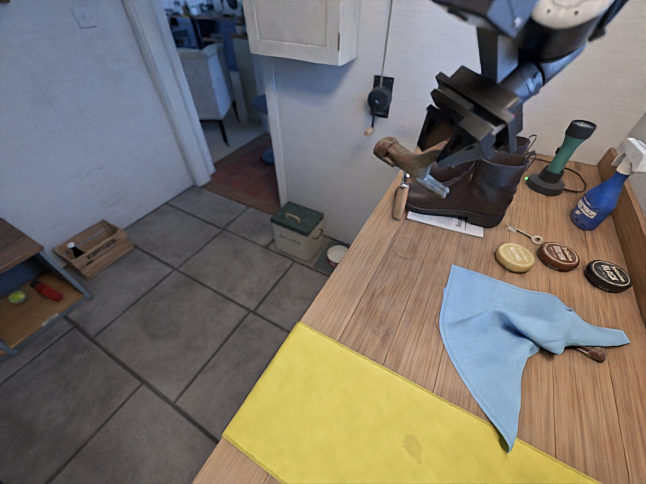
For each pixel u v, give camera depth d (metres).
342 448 0.413
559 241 0.725
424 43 1.034
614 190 0.683
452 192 0.738
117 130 1.812
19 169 1.470
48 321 1.475
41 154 1.526
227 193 2.391
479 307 0.582
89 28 1.525
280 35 1.111
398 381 0.479
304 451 0.410
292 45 1.105
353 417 0.441
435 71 1.071
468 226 0.757
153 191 2.174
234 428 0.428
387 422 0.436
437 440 0.420
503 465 0.399
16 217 1.523
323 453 0.409
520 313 0.562
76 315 1.557
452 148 0.309
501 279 0.637
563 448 0.414
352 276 0.643
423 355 0.512
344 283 0.628
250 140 3.118
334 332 0.544
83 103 1.612
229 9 4.799
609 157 0.931
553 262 0.645
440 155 0.314
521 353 0.489
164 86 1.903
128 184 1.989
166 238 1.997
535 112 0.999
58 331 1.489
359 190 1.612
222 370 1.346
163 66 1.853
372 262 0.673
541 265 0.667
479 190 0.699
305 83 1.367
